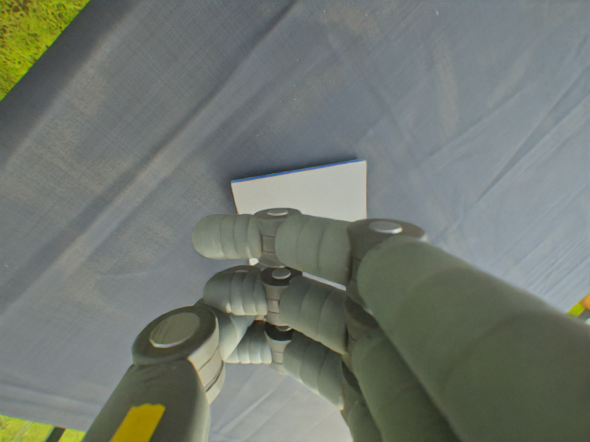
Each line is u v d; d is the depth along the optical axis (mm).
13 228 153
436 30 184
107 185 159
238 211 178
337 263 52
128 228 173
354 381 62
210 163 173
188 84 152
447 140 225
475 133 232
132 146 155
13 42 599
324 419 341
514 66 217
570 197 315
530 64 221
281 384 286
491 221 287
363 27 168
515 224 303
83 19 130
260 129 174
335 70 173
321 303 63
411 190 234
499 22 197
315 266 57
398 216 242
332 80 175
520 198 287
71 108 140
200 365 61
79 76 136
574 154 286
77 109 141
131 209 169
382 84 187
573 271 393
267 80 163
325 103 180
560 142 271
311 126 183
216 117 163
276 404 297
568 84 243
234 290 74
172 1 135
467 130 228
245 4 145
